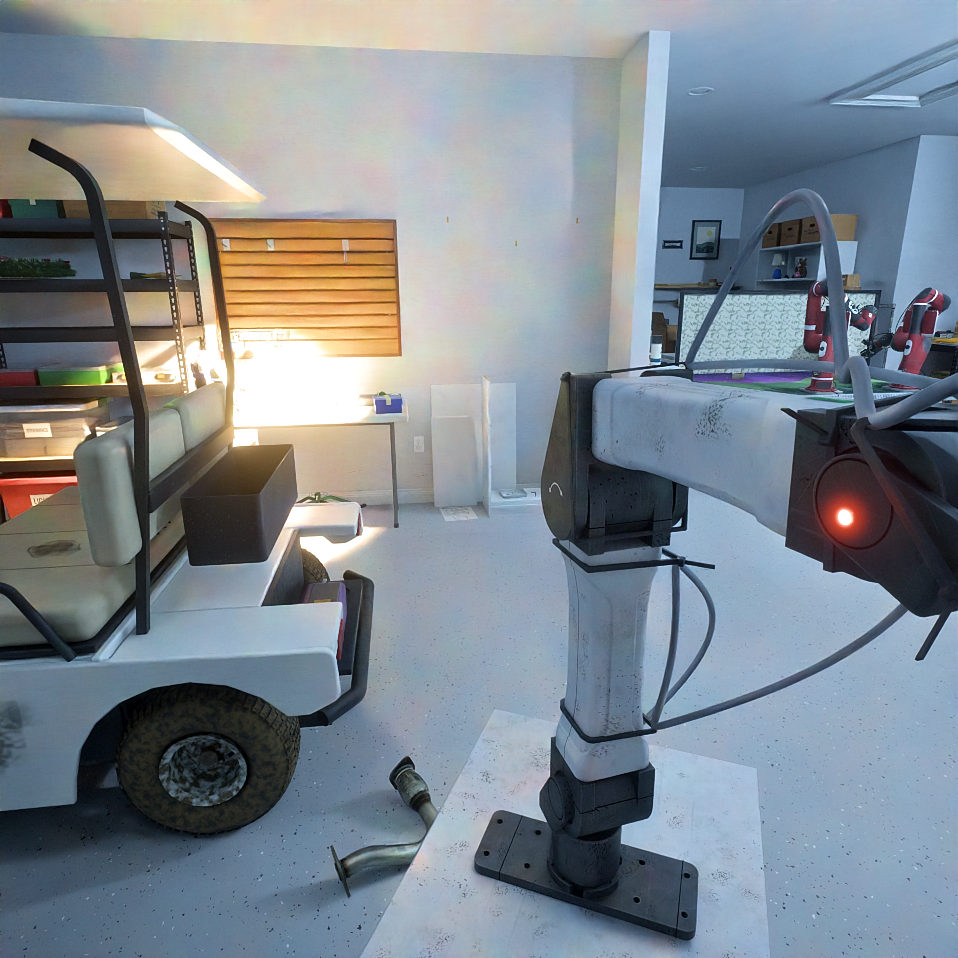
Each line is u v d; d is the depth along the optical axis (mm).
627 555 456
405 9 3155
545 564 3401
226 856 1642
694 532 3841
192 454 1872
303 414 3630
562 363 4298
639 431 379
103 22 3283
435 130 3806
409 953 517
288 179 3774
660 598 3014
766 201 8163
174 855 1646
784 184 7775
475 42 3574
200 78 3576
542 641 2648
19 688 1457
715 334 5629
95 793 1853
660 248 8730
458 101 3779
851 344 5819
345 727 2129
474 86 3769
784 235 7149
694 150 6320
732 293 5517
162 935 1440
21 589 1562
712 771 711
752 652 2557
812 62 3918
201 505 1677
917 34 3501
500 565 3392
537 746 752
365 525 3992
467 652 2570
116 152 1419
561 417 438
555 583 3177
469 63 3732
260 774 1645
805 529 249
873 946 1406
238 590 1857
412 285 4032
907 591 201
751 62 3911
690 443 332
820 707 2216
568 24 3342
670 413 348
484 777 704
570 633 511
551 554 3530
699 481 328
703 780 698
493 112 3820
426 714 2192
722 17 3269
